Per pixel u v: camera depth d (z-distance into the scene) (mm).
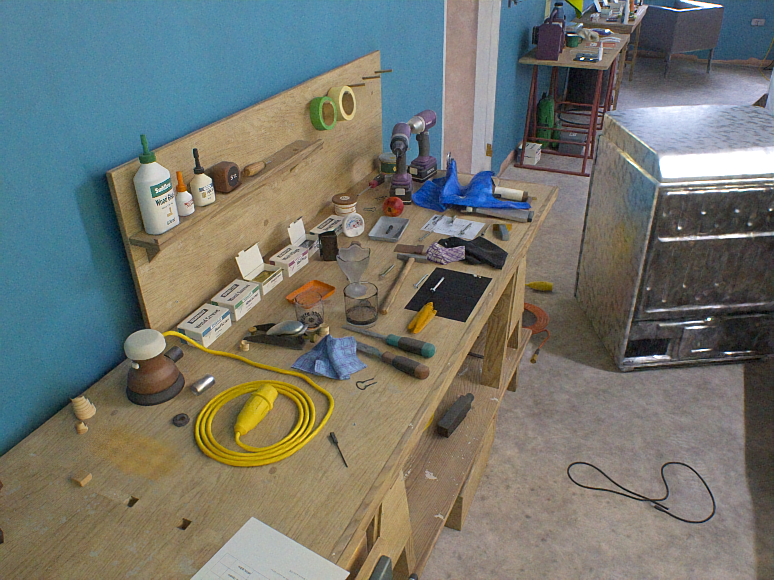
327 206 2253
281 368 1481
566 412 2579
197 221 1498
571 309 3215
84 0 1294
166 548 1072
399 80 2779
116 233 1499
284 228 2021
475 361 2461
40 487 1189
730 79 7086
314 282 1791
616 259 2698
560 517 2144
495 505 2193
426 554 1742
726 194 2367
